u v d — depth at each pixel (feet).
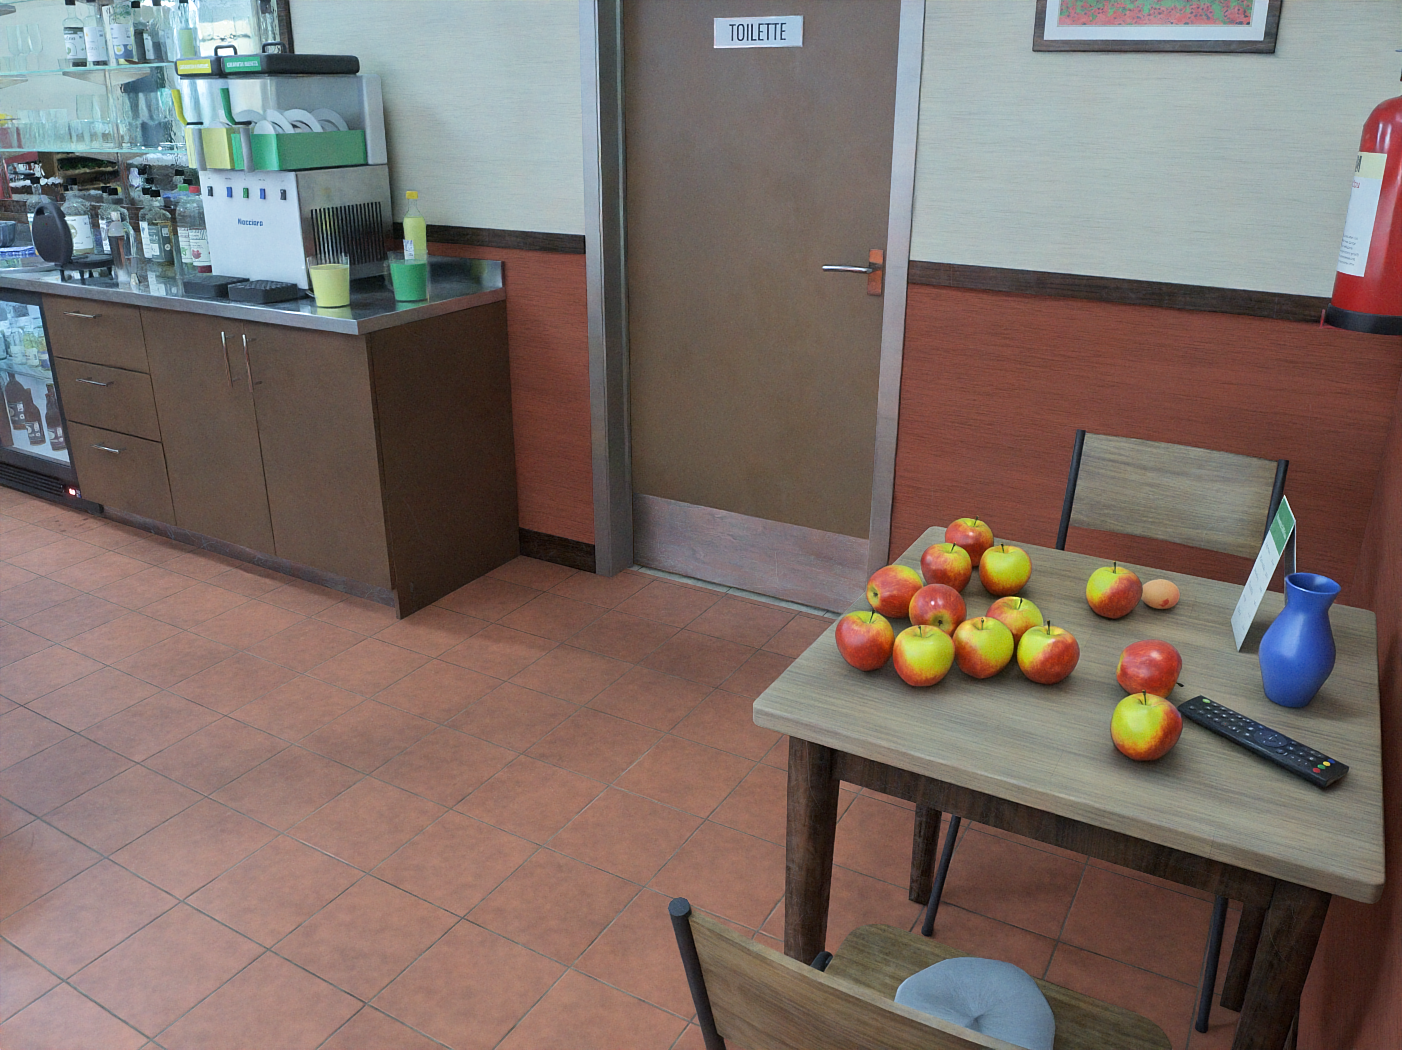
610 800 7.865
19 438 14.025
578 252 10.388
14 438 14.026
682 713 8.984
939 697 4.463
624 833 7.510
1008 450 8.942
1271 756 3.963
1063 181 8.069
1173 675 4.302
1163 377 8.152
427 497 10.570
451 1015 5.978
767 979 2.776
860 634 4.555
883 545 9.768
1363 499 7.710
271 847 7.321
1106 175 7.905
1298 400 7.729
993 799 4.181
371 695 9.219
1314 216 7.314
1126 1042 3.956
